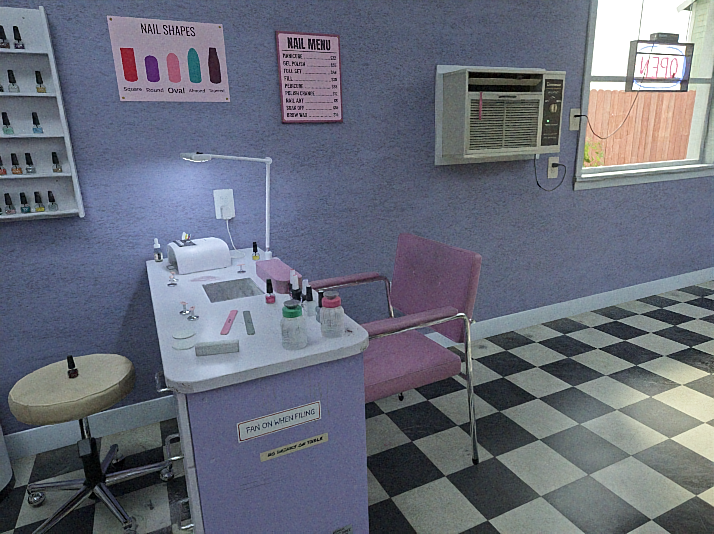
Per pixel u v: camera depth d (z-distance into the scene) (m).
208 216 2.081
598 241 3.233
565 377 2.445
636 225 3.369
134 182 1.927
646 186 3.321
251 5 1.971
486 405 2.214
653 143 7.480
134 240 1.974
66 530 1.581
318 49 2.117
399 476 1.771
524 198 2.858
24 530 1.589
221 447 1.051
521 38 2.592
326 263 2.380
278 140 2.141
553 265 3.095
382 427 2.071
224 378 0.992
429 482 1.736
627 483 1.705
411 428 2.058
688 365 2.534
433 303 1.798
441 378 1.670
